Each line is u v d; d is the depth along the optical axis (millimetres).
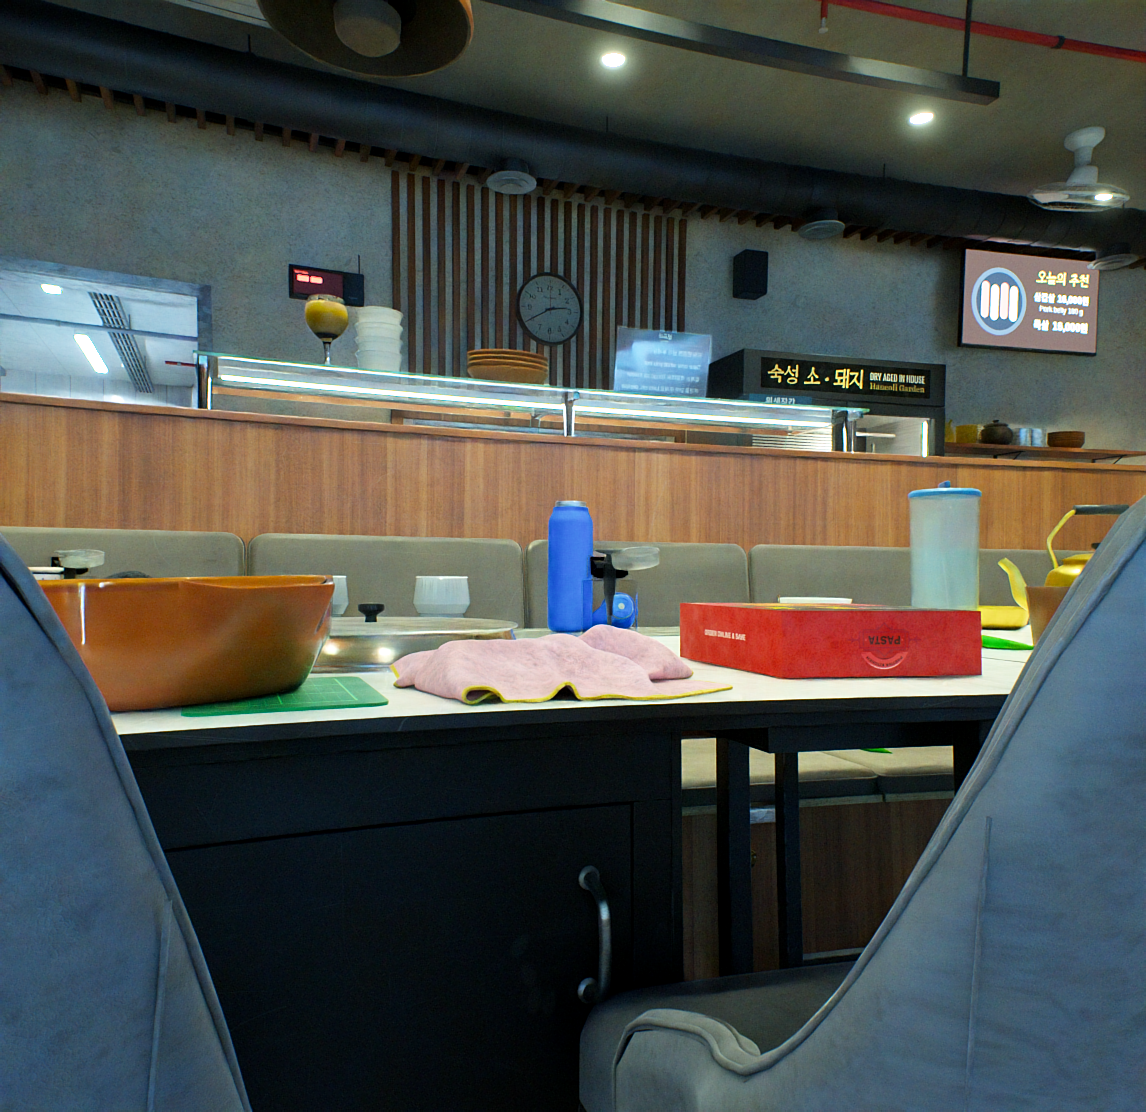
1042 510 2631
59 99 4174
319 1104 776
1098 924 384
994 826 382
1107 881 382
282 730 588
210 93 3665
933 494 1372
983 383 5886
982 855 383
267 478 1924
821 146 4610
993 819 383
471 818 822
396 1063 797
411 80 4039
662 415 2719
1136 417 6284
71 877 256
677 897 889
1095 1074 392
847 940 1819
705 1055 553
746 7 3551
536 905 841
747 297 5213
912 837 1877
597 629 813
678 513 2251
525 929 837
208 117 4328
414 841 804
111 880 264
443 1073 810
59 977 259
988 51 3891
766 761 1892
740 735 1039
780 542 2349
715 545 2275
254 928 760
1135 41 3891
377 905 793
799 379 4672
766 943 1759
